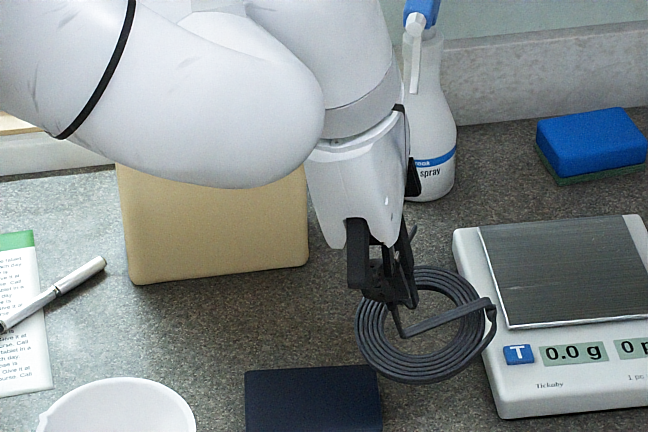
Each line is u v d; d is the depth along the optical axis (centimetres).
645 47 144.5
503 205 136.4
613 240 125.9
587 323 118.8
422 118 131.8
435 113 132.0
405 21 122.6
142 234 124.7
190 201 123.5
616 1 143.0
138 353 121.6
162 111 68.8
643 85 147.4
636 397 114.2
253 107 71.9
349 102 84.8
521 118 147.4
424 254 131.1
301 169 123.4
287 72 73.3
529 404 113.3
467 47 141.2
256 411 112.9
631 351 116.2
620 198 137.0
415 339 122.5
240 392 118.0
